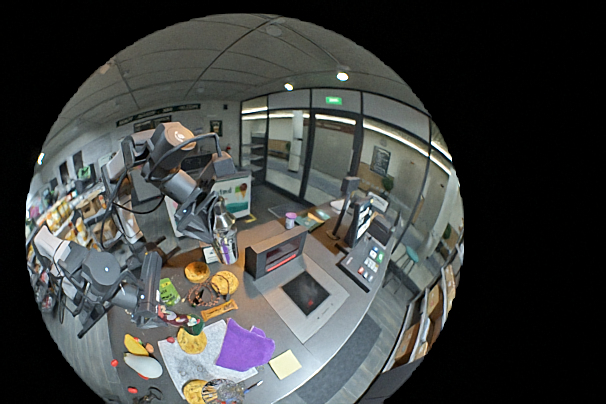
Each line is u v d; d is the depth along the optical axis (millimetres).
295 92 1883
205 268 581
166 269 585
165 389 192
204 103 2963
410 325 600
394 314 931
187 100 2632
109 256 161
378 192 1398
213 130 3641
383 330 837
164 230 2306
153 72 733
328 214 992
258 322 425
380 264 541
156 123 2643
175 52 463
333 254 668
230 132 3945
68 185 1554
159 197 3382
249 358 309
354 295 467
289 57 704
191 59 719
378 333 836
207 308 460
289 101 2136
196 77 1324
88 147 1703
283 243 542
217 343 357
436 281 550
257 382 255
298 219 906
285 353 323
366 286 459
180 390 203
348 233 661
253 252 509
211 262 624
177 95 2039
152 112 2376
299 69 970
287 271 597
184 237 2137
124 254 1794
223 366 287
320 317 419
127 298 195
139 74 622
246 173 2063
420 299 829
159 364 241
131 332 326
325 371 712
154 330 360
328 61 532
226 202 2176
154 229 2325
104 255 153
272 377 267
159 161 165
